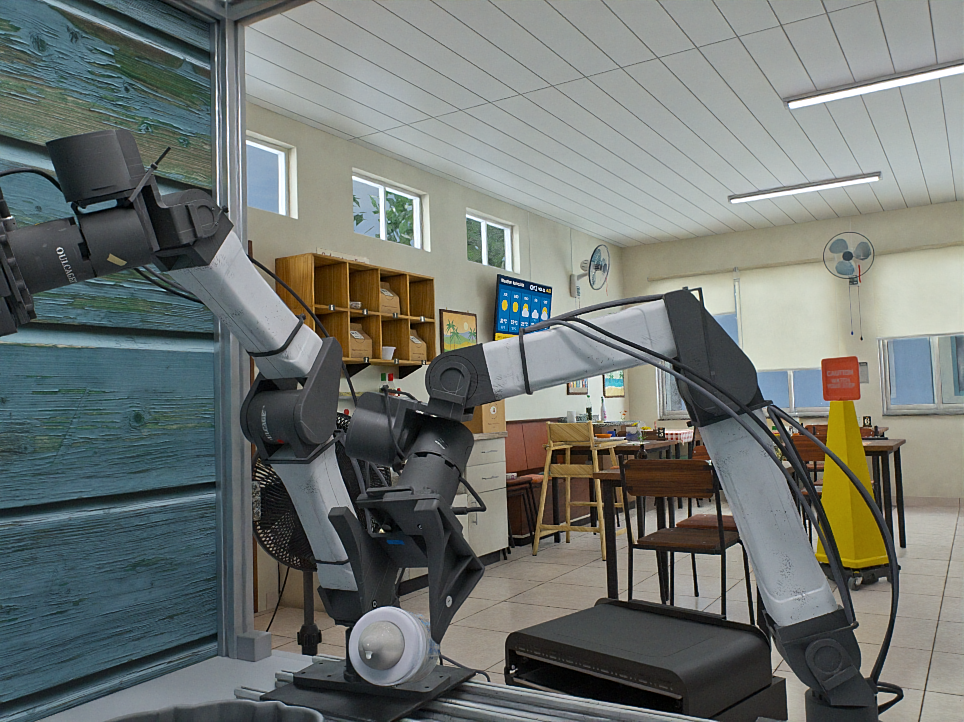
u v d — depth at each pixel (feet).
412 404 2.608
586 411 26.263
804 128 17.480
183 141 4.131
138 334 3.835
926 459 24.847
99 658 3.565
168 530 3.912
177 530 3.956
